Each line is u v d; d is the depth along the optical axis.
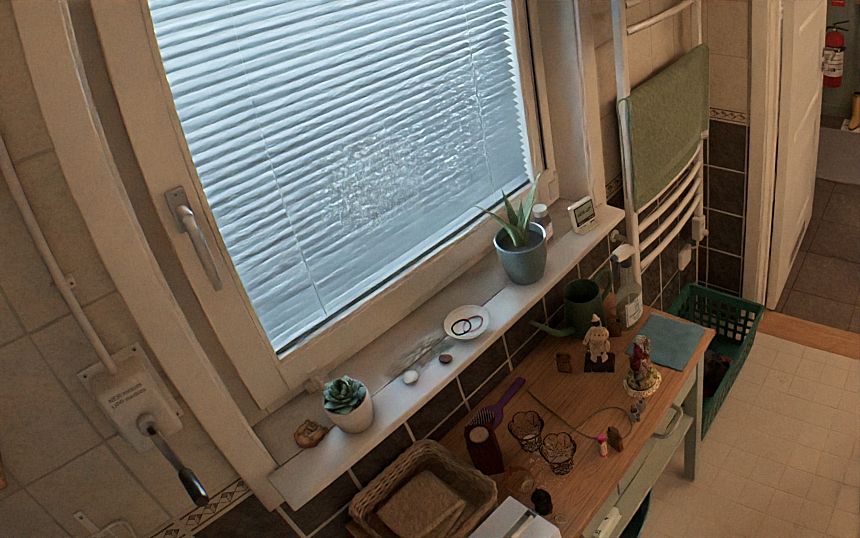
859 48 3.854
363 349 0.926
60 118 0.432
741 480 1.441
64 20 0.436
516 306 1.063
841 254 2.527
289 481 0.620
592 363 1.176
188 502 0.507
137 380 0.454
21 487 0.299
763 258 2.059
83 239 0.454
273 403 0.754
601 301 1.296
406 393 0.830
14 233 0.380
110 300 0.474
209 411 0.561
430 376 0.873
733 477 1.456
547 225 1.260
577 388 1.124
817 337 2.021
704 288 2.078
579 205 1.309
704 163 2.041
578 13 1.286
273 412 0.748
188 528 0.494
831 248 2.583
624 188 1.454
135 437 0.434
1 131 0.377
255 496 0.607
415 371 0.871
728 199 2.025
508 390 1.107
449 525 0.743
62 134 0.433
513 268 1.098
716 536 1.254
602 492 0.860
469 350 0.940
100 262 0.469
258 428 0.708
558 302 1.334
